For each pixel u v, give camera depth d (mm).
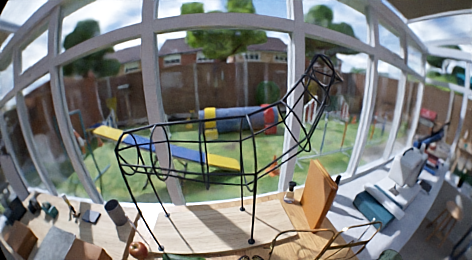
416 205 461
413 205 473
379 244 377
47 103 1936
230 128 3782
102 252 271
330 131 3859
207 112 3597
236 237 456
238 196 1839
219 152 2951
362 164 2248
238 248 414
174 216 530
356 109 5845
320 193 440
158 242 375
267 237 451
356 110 5865
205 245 420
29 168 1435
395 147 2667
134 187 1862
